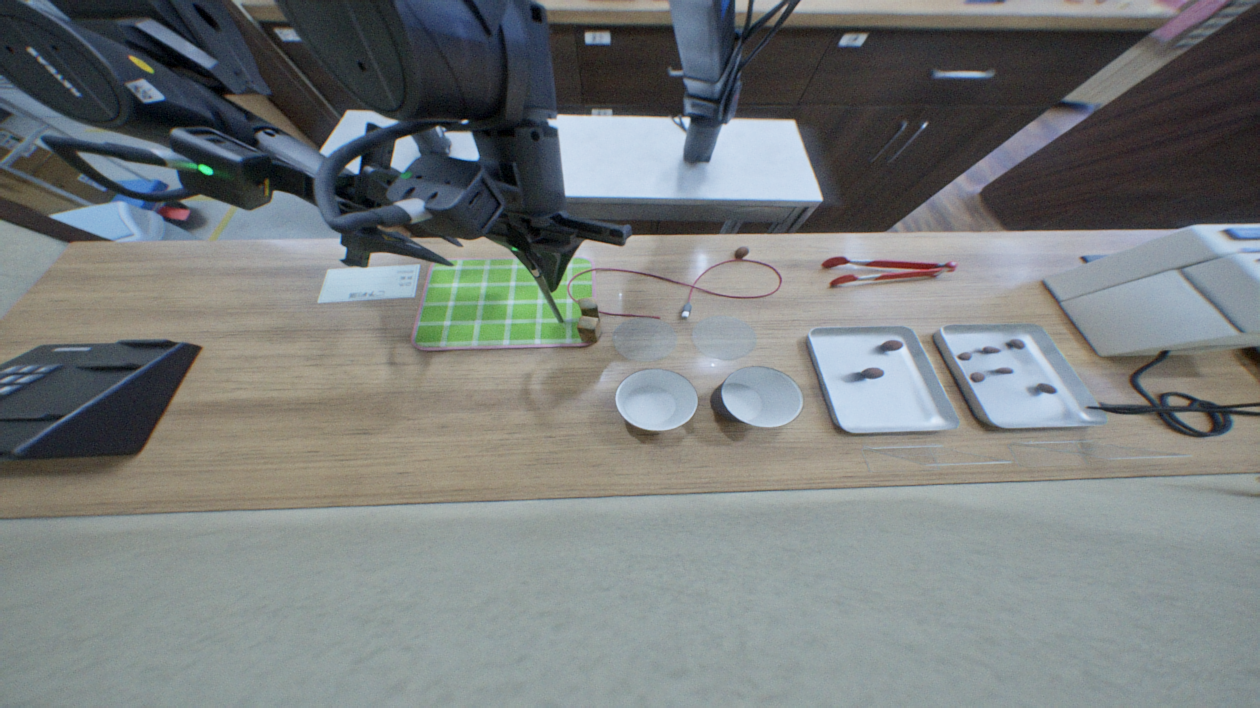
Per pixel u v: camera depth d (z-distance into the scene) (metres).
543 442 0.330
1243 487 0.274
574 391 0.354
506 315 0.391
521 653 0.094
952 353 0.363
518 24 0.116
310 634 0.107
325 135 0.902
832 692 0.077
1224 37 1.039
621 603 0.120
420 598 0.128
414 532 0.217
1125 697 0.074
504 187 0.165
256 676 0.088
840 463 0.326
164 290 0.402
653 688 0.080
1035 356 0.381
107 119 0.157
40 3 1.340
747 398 0.351
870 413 0.348
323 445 0.324
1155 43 1.763
